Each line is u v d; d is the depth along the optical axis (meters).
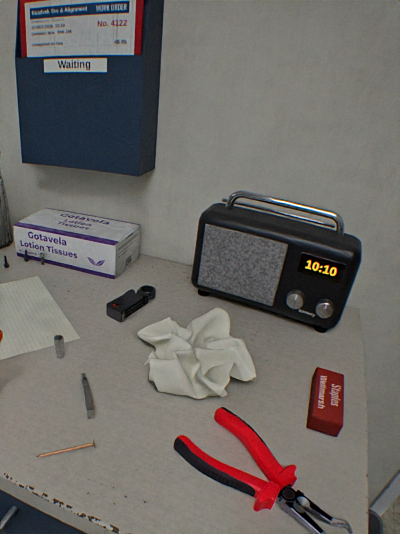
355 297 0.677
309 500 0.354
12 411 0.466
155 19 0.547
